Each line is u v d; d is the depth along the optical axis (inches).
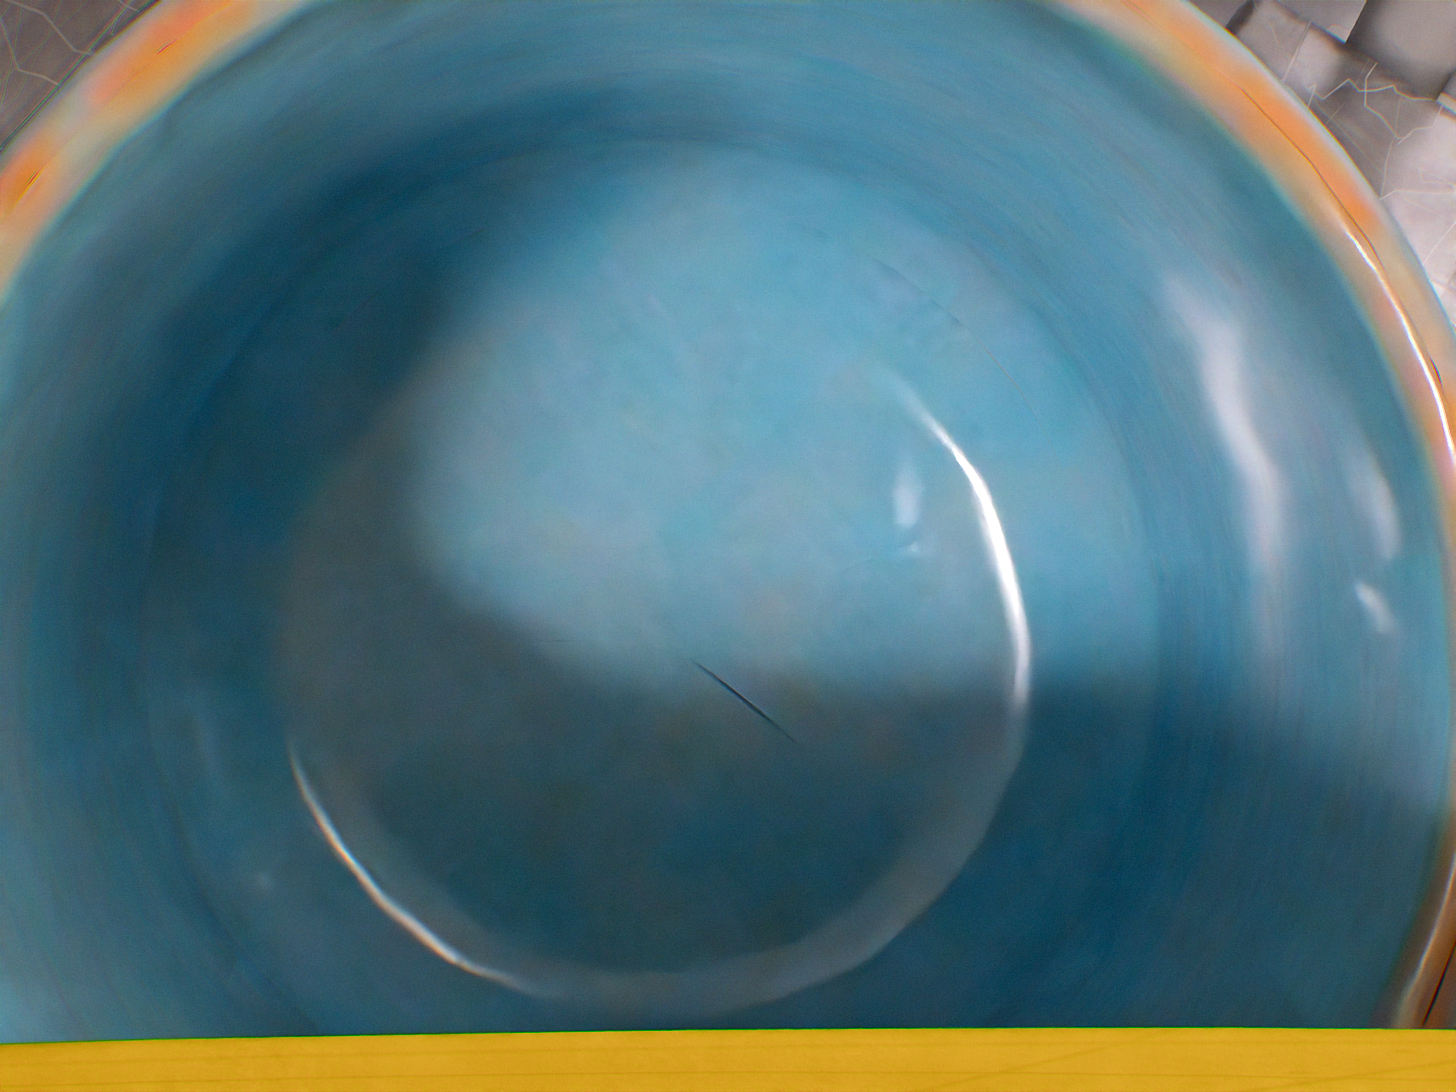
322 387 8.63
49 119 5.28
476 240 8.65
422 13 5.81
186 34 5.29
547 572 8.78
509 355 8.77
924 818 8.93
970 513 8.95
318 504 8.68
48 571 6.61
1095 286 7.56
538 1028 8.70
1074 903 8.64
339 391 8.66
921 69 6.52
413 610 8.73
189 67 5.31
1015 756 8.94
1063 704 8.91
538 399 8.79
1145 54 5.54
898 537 8.93
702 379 8.85
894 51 6.42
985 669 8.96
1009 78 6.20
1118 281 7.29
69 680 6.99
